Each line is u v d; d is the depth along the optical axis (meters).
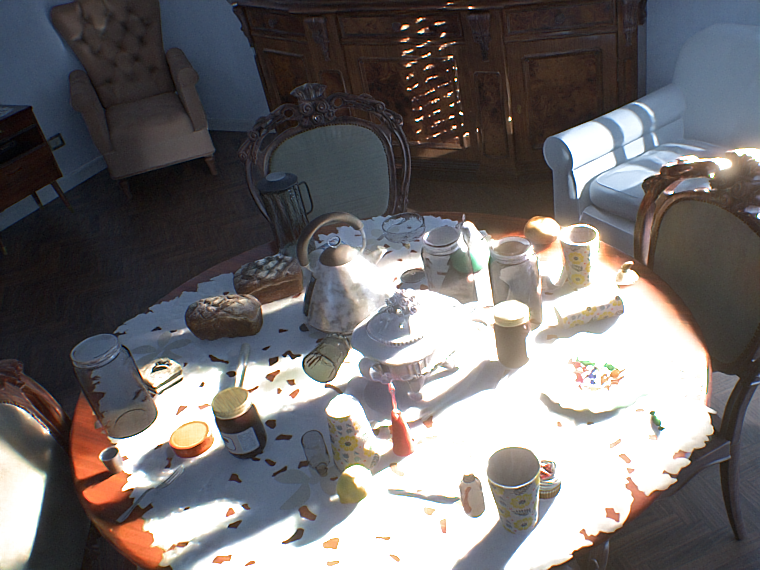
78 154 4.744
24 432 1.539
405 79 3.912
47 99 4.505
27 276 3.823
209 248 3.843
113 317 3.406
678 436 1.400
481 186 4.065
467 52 3.680
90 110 4.155
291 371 1.696
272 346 1.783
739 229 1.710
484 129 3.886
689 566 2.029
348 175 2.551
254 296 1.901
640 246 2.020
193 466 1.484
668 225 1.905
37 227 4.294
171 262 3.768
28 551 1.396
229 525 1.351
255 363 1.736
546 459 1.391
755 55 3.019
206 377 1.714
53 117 4.555
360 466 1.353
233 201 4.275
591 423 1.455
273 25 4.082
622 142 3.164
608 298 1.671
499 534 1.266
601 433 1.429
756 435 2.384
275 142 2.477
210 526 1.353
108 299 3.542
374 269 1.789
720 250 1.754
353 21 3.833
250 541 1.315
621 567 2.051
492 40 3.599
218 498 1.406
